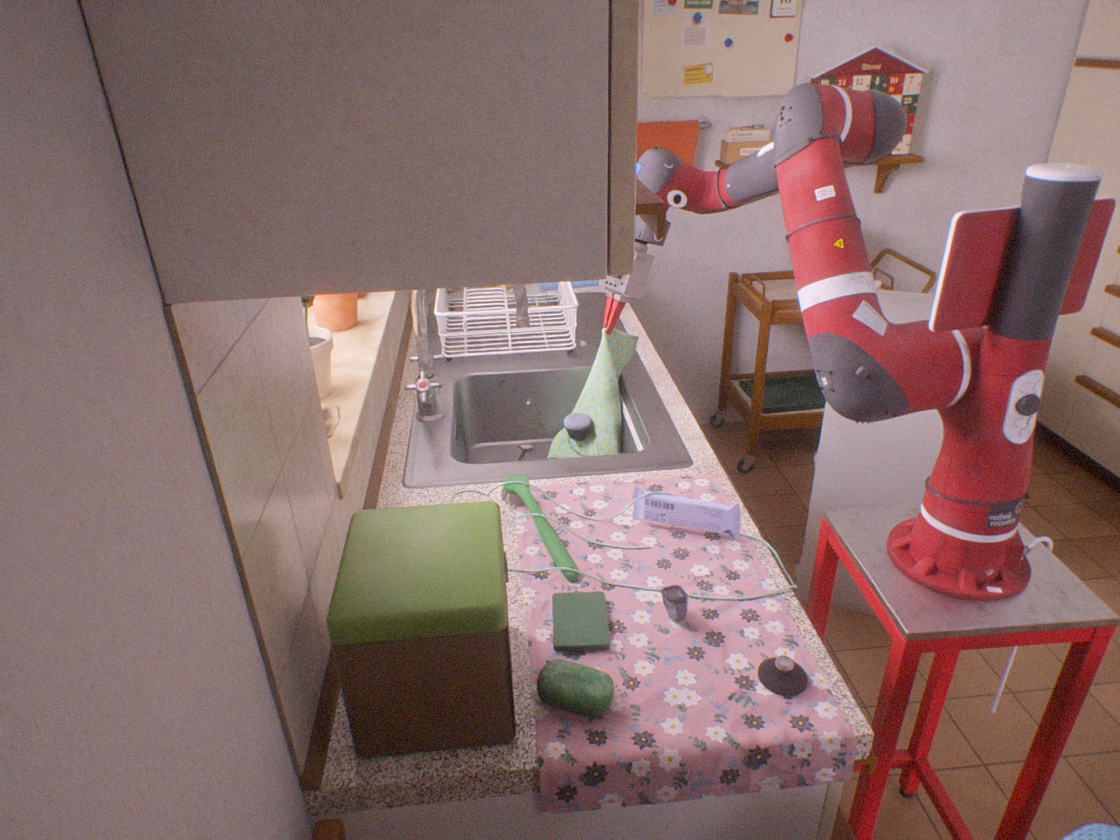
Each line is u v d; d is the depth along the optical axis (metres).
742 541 1.106
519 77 0.477
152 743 0.465
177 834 0.490
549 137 0.496
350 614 0.711
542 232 0.525
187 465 0.545
